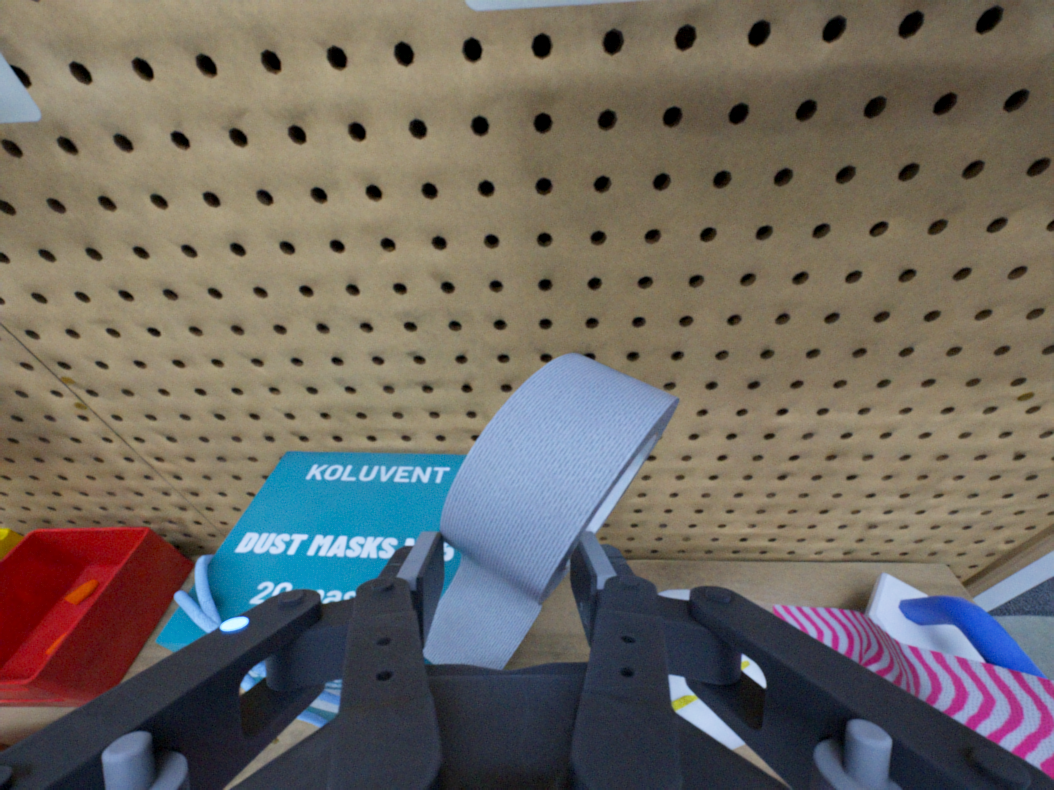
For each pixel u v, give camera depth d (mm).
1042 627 1135
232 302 247
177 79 174
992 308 233
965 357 256
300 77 172
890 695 70
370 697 62
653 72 167
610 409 126
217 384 293
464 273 229
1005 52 160
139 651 379
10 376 294
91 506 411
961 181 190
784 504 368
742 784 55
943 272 220
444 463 287
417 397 295
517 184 197
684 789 54
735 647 88
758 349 257
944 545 406
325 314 250
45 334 268
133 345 271
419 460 290
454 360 271
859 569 410
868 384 273
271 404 304
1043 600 1180
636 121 179
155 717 65
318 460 294
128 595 371
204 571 223
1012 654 266
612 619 83
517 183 197
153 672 74
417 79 172
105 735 61
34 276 239
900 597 346
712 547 424
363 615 92
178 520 423
